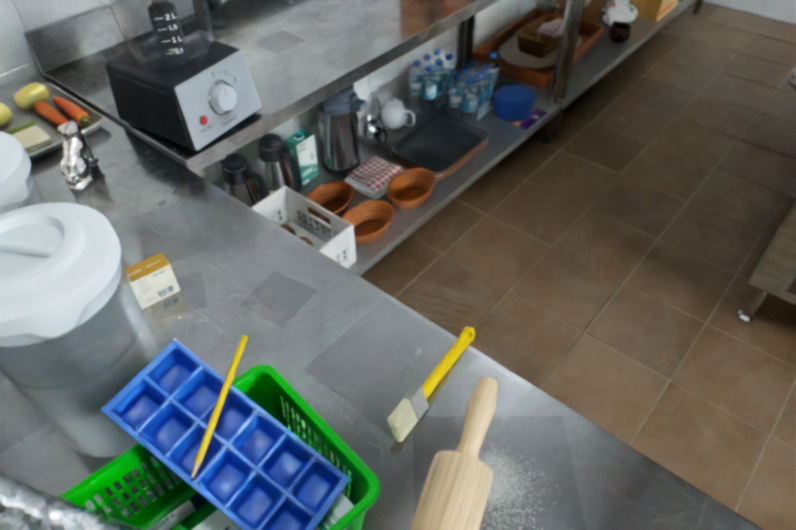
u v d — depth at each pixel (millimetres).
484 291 2176
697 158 2728
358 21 1693
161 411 650
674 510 713
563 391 1875
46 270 577
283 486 664
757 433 1764
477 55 2905
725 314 2083
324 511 632
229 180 2001
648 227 2405
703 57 3407
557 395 1866
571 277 2218
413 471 753
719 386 1879
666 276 2214
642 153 2762
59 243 614
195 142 1225
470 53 2920
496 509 718
